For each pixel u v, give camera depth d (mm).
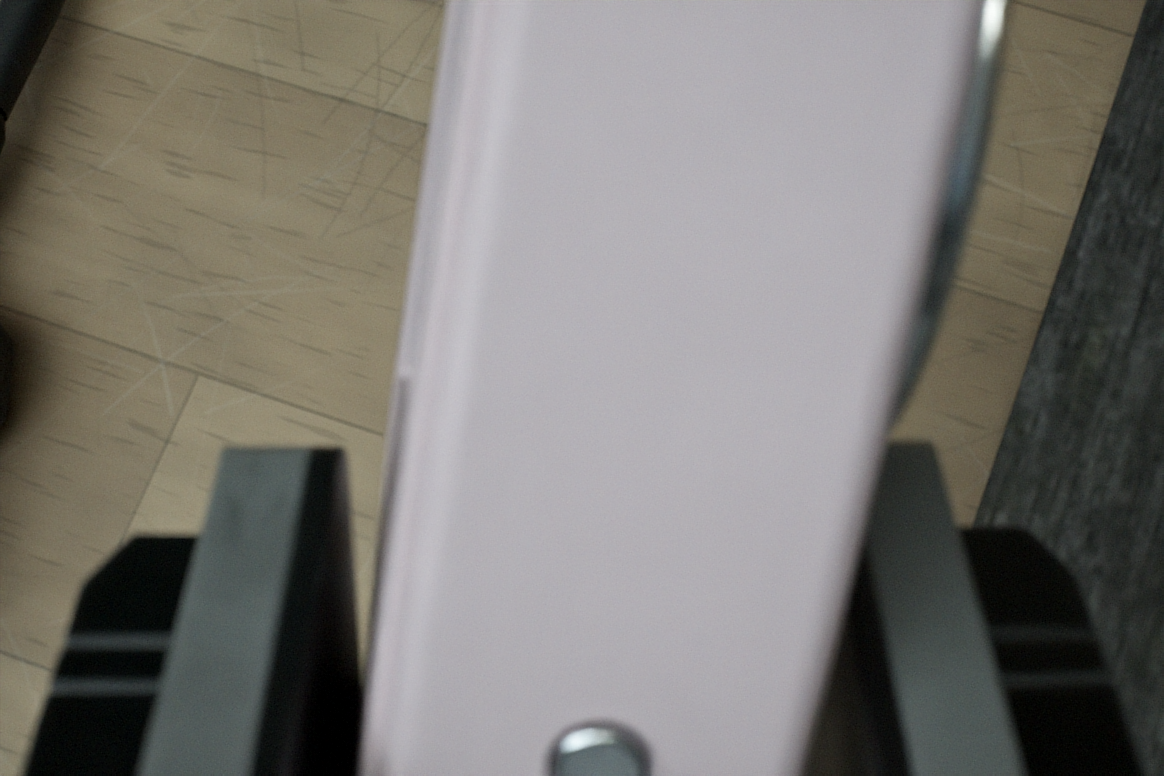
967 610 116
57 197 292
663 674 107
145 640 122
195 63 297
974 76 102
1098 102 285
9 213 292
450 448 102
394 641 109
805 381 101
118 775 111
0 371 272
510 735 108
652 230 98
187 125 294
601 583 105
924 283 105
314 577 119
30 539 275
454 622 105
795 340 100
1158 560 260
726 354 100
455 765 109
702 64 94
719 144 96
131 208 291
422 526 104
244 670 112
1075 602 124
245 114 294
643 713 108
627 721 108
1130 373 269
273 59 297
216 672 112
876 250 98
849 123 96
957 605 117
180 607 124
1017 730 114
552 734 108
